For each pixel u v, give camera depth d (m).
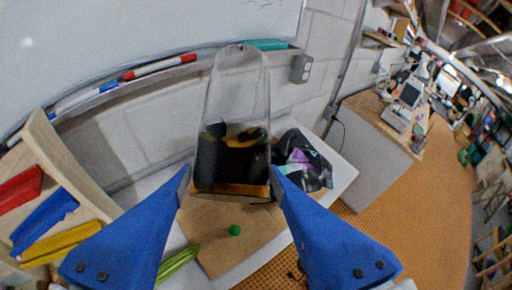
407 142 0.798
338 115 1.089
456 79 3.629
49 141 0.123
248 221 0.420
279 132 0.668
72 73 0.187
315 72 0.691
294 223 0.085
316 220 0.080
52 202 0.170
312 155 0.502
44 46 0.115
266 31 0.403
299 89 0.702
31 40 0.085
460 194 1.412
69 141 0.256
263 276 0.930
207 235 0.384
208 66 0.305
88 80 0.216
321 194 0.489
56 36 0.124
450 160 1.925
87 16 0.147
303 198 0.099
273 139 0.630
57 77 0.166
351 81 1.008
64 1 0.096
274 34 0.424
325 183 0.512
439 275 0.763
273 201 0.463
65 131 0.239
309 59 0.533
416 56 1.825
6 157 0.078
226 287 0.311
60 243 0.201
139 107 0.345
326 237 0.068
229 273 0.334
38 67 0.124
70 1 0.105
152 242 0.060
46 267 0.185
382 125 0.874
